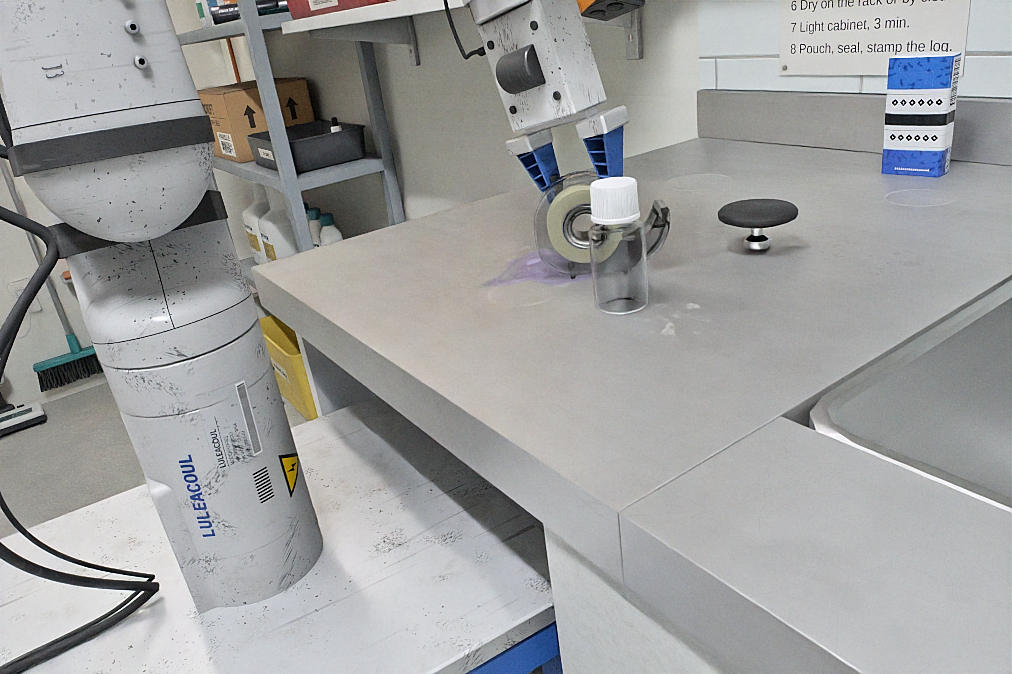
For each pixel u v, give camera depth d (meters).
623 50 1.066
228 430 0.427
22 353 2.600
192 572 0.457
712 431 0.350
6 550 0.383
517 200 0.801
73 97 0.329
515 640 0.432
